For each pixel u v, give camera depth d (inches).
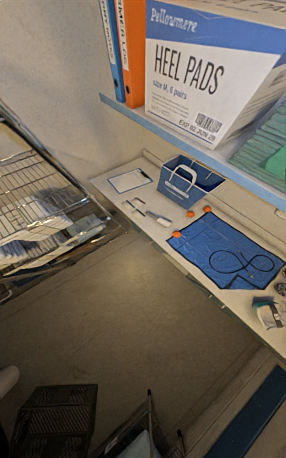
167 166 28.52
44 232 26.71
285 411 34.19
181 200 32.07
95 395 43.00
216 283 27.67
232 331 51.65
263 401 37.33
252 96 10.19
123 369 46.63
